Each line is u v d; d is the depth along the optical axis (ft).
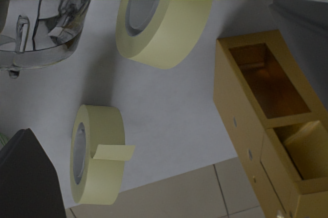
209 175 5.043
